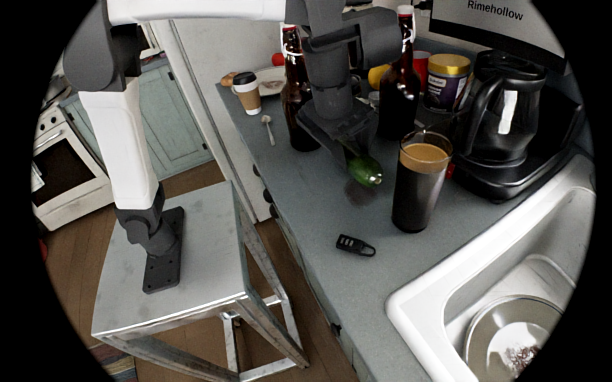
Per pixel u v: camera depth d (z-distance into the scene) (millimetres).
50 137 1294
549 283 431
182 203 574
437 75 528
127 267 457
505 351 362
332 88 317
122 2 197
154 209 381
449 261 311
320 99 337
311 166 493
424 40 714
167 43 791
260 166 513
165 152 1870
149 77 1517
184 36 803
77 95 1324
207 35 836
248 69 975
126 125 286
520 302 405
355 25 281
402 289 294
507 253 334
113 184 335
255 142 583
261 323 521
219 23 830
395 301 285
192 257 460
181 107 1729
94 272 1423
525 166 362
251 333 1098
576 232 394
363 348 256
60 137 1376
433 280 297
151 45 1531
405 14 374
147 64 1439
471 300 420
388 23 279
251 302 428
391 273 315
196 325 1145
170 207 569
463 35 297
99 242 1609
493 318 400
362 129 397
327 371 952
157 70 1516
